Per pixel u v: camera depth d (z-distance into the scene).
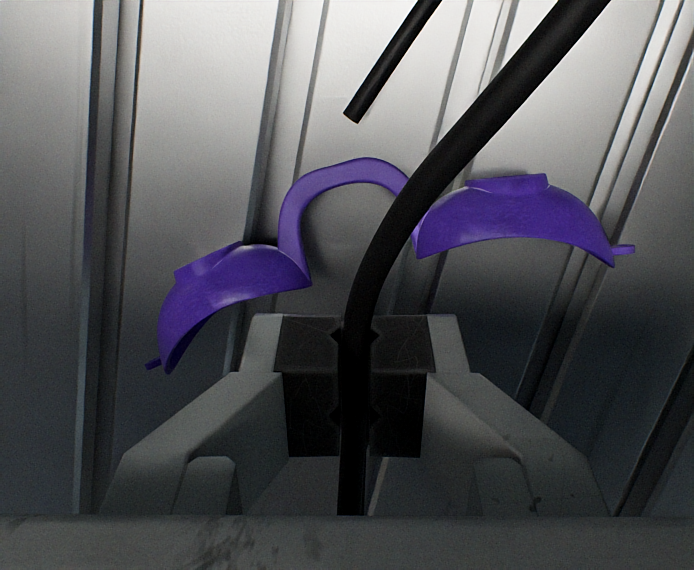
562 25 0.061
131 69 0.149
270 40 0.134
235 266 0.134
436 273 0.154
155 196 0.149
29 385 0.171
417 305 0.170
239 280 0.132
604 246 0.131
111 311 0.175
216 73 0.137
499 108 0.066
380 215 0.148
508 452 0.074
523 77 0.064
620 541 0.054
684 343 0.157
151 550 0.053
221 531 0.055
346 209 0.148
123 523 0.056
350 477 0.105
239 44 0.135
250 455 0.085
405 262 0.154
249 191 0.147
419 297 0.169
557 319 0.169
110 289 0.172
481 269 0.152
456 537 0.054
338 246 0.152
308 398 0.090
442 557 0.052
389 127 0.140
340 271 0.154
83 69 0.138
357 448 0.104
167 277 0.157
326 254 0.152
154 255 0.155
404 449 0.096
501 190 0.126
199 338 0.163
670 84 0.136
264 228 0.163
